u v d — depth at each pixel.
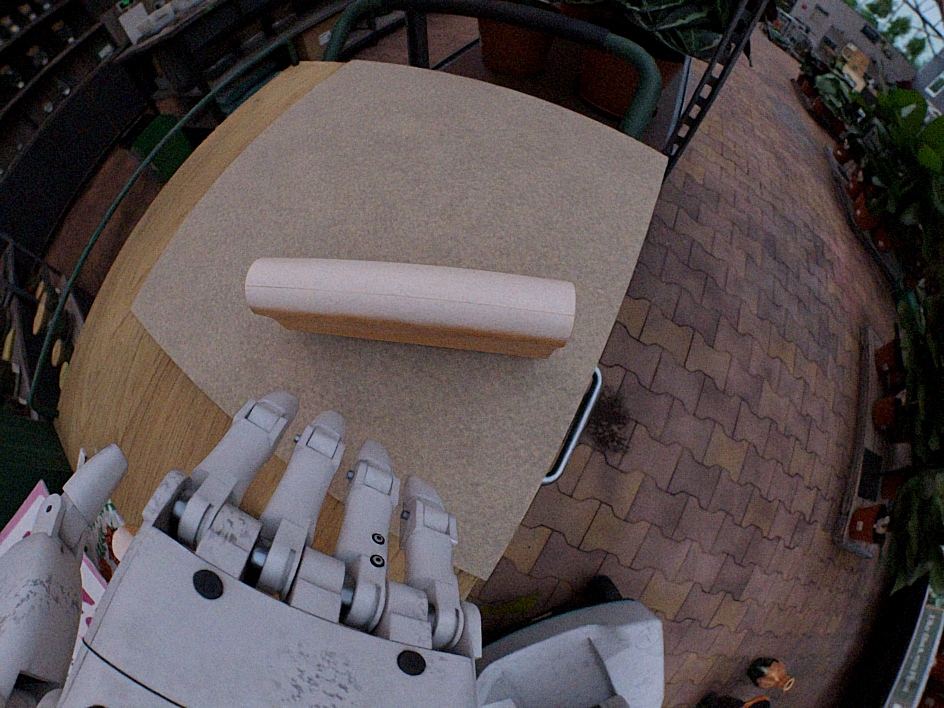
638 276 1.233
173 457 0.187
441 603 0.072
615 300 0.226
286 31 1.093
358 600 0.061
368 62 0.301
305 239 0.231
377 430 0.199
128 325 0.211
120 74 1.049
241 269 0.223
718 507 1.015
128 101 1.354
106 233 1.262
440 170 0.250
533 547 0.980
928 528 0.383
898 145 0.795
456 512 0.188
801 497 1.016
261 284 0.143
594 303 0.224
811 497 1.014
